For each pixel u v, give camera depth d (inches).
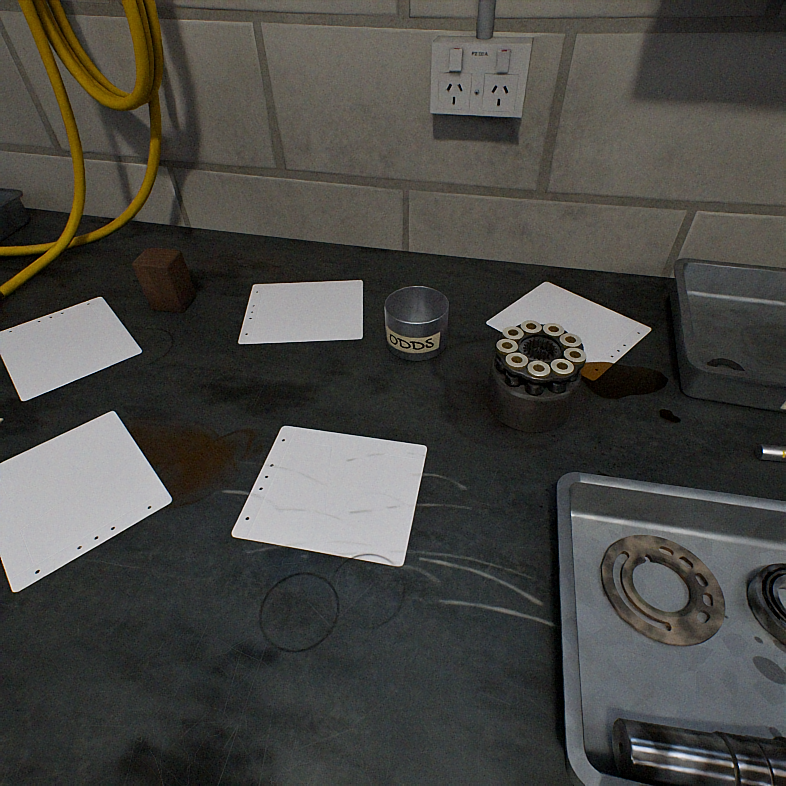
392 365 26.33
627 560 18.39
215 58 29.60
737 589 17.85
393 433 23.16
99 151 35.44
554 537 19.43
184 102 31.72
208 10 28.14
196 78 30.59
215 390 25.37
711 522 18.88
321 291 31.01
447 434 23.05
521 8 24.79
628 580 17.89
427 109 28.67
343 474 21.60
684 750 13.35
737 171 27.23
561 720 15.38
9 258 34.41
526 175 29.75
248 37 28.46
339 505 20.56
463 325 28.47
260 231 36.58
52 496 21.21
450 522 19.96
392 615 17.56
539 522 19.88
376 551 19.15
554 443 22.55
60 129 35.05
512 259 33.41
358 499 20.73
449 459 22.07
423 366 26.22
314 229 35.41
